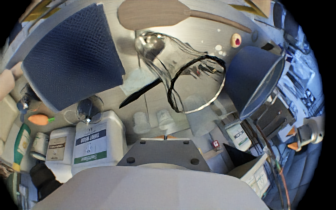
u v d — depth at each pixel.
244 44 0.237
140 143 0.093
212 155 0.444
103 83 0.204
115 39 0.174
